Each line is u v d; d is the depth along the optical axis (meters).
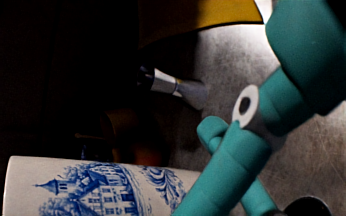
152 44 0.307
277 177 0.110
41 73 0.430
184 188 0.173
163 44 0.275
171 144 0.283
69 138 0.522
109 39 0.402
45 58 0.413
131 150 0.298
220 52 0.162
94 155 0.433
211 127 0.100
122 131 0.347
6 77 0.423
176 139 0.271
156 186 0.168
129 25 0.383
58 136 0.515
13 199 0.136
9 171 0.152
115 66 0.441
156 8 0.262
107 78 0.453
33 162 0.169
